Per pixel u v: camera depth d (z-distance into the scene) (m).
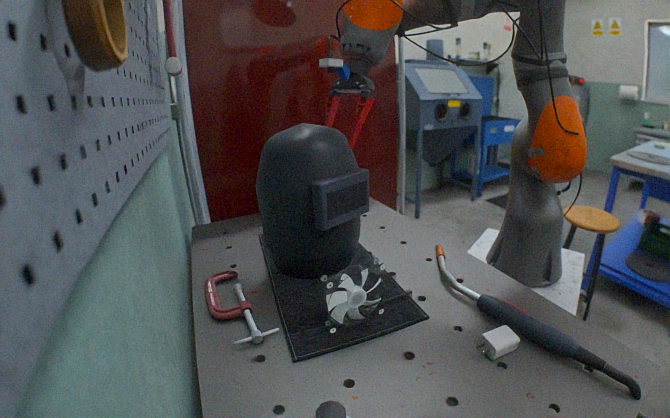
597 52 3.503
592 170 4.046
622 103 3.341
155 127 0.535
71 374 0.120
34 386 0.086
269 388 0.369
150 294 0.338
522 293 0.508
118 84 0.292
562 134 0.552
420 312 0.496
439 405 0.324
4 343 0.067
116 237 0.263
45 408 0.087
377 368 0.396
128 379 0.193
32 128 0.114
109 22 0.194
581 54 3.768
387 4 0.536
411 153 3.397
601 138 3.797
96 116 0.216
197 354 0.425
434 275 0.604
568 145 0.549
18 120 0.101
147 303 0.314
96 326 0.171
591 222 1.207
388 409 0.329
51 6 0.127
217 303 0.528
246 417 0.323
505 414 0.290
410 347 0.428
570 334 0.386
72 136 0.165
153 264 0.392
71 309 0.144
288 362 0.415
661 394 0.751
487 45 3.246
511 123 3.225
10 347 0.070
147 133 0.447
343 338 0.454
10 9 0.086
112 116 0.263
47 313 0.102
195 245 0.786
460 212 2.938
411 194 3.524
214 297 0.544
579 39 3.718
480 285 0.552
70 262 0.137
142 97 0.431
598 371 0.305
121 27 0.200
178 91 0.897
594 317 1.329
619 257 1.500
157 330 0.322
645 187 1.761
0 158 0.086
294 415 0.328
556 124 0.558
